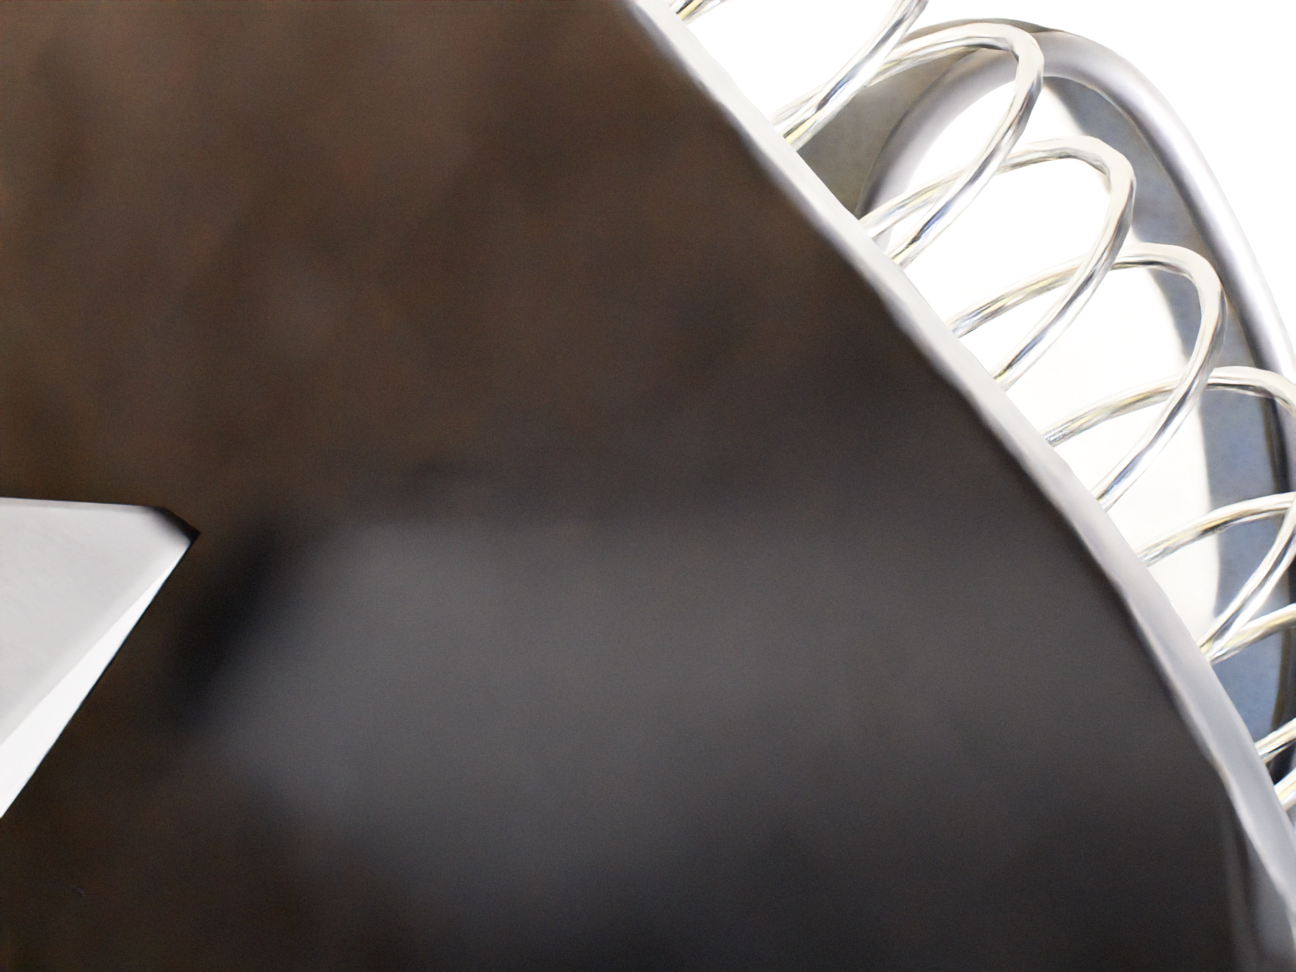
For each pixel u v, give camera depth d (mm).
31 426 102
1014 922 81
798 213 86
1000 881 82
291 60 96
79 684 85
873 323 84
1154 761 79
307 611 95
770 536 86
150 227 99
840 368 85
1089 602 80
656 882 88
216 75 98
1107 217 162
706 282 87
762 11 246
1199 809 78
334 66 95
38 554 82
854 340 85
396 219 94
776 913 86
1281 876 79
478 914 91
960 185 156
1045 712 81
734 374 87
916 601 83
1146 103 236
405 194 93
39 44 103
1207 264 171
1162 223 245
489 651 91
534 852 90
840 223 88
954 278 255
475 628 92
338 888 94
